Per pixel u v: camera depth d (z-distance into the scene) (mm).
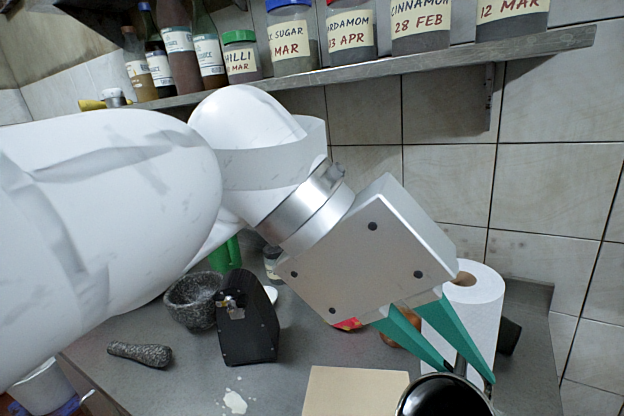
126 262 100
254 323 606
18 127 95
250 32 629
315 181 189
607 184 542
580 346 681
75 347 767
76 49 1268
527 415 488
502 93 571
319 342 686
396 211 179
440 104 632
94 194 92
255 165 174
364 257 205
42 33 1363
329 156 826
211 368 654
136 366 685
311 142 187
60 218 84
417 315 725
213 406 571
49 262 81
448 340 233
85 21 940
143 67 886
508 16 393
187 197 118
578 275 626
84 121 104
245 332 614
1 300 72
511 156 603
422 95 643
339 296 237
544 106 545
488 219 678
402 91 661
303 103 801
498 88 569
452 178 680
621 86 484
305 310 793
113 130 106
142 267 107
